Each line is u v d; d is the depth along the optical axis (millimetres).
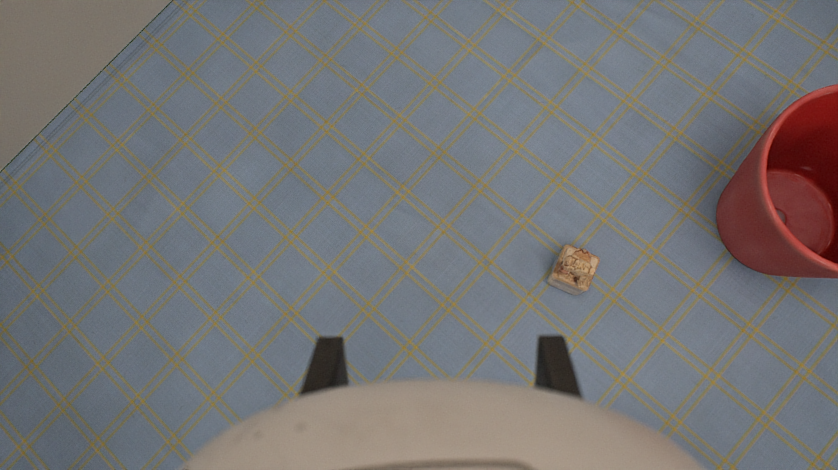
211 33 468
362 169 430
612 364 383
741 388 372
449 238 412
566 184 411
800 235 380
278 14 465
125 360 418
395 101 438
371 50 449
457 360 394
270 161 439
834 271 292
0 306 437
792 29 418
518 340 392
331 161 434
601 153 413
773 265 340
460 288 404
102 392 415
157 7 471
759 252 338
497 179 417
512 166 418
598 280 395
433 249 412
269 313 414
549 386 84
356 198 425
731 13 425
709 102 413
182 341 416
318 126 441
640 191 405
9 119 435
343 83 446
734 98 412
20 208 452
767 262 343
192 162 445
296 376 403
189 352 414
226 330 415
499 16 444
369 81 444
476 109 430
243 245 427
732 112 410
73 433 411
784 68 413
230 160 442
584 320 391
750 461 362
